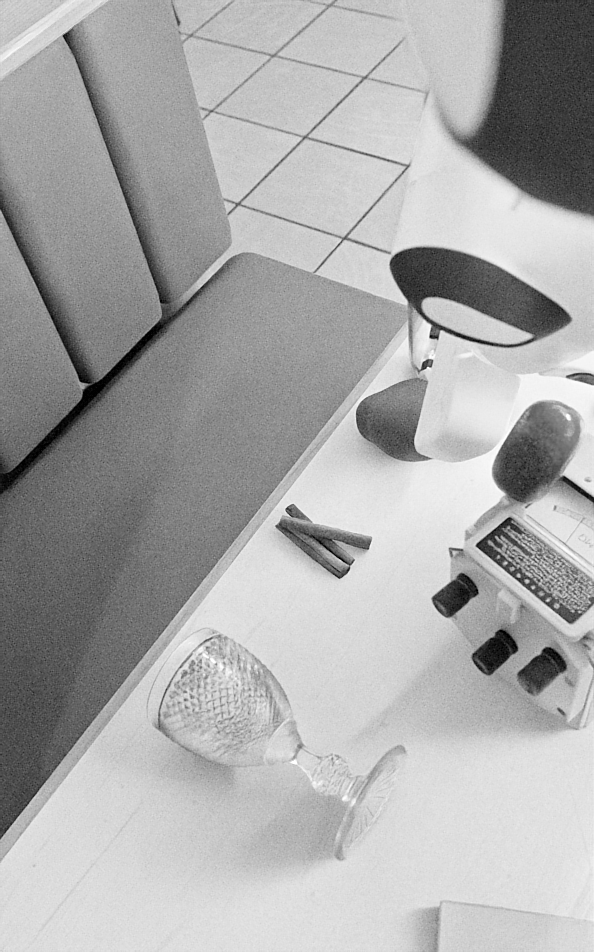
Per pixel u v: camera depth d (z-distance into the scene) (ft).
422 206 1.835
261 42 9.445
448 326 1.973
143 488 4.214
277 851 2.262
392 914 2.149
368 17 9.503
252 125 8.574
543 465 2.064
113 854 2.301
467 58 0.595
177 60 4.343
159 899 2.226
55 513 4.185
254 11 9.843
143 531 4.071
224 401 4.477
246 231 7.663
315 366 4.548
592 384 2.339
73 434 4.458
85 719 3.572
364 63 8.993
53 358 4.305
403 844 2.239
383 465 2.926
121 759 2.446
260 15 9.778
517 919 2.073
